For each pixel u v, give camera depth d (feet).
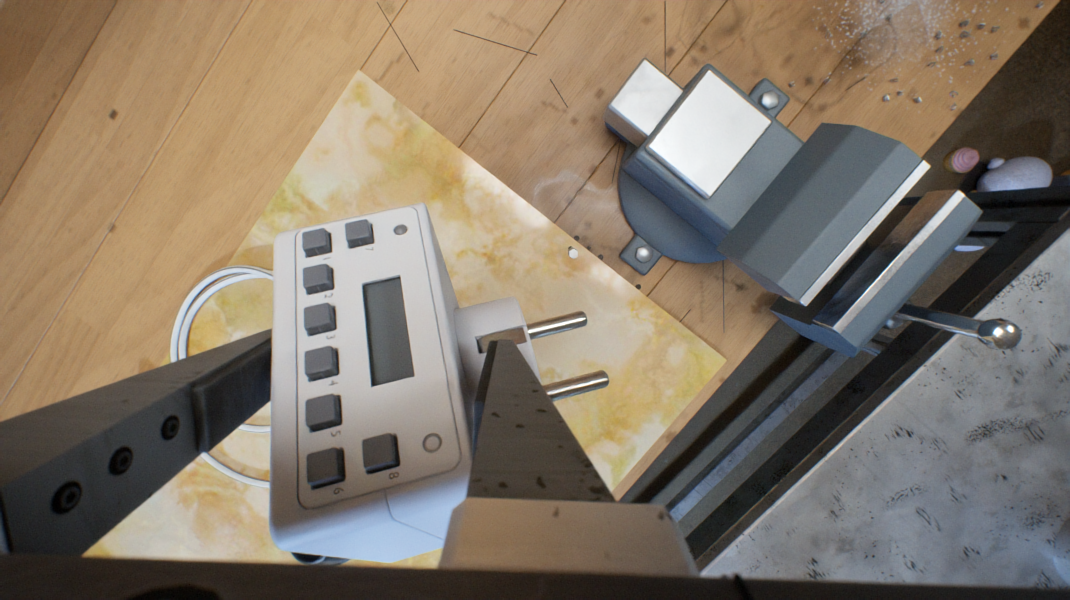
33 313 1.440
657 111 1.047
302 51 1.305
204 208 1.377
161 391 0.243
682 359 1.386
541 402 0.256
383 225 0.370
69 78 1.325
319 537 0.270
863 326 0.920
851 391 1.428
